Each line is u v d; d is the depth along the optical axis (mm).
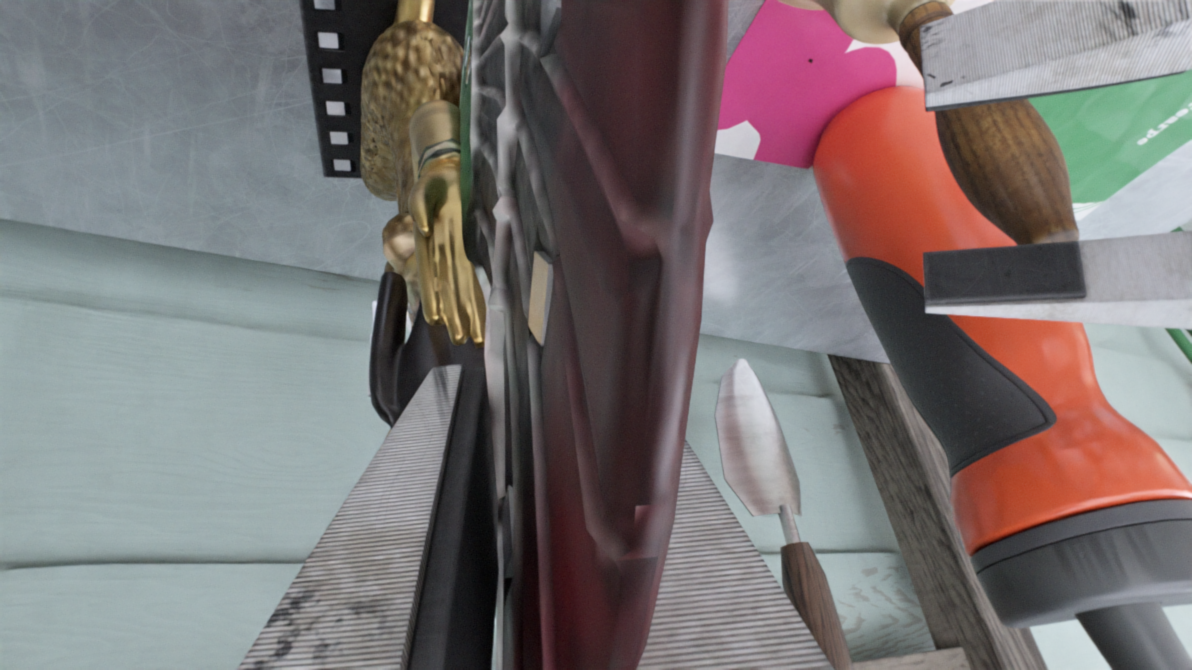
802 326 527
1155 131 395
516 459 53
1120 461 230
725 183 378
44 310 375
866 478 627
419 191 73
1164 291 148
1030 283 157
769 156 365
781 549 435
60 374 366
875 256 305
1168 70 97
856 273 319
